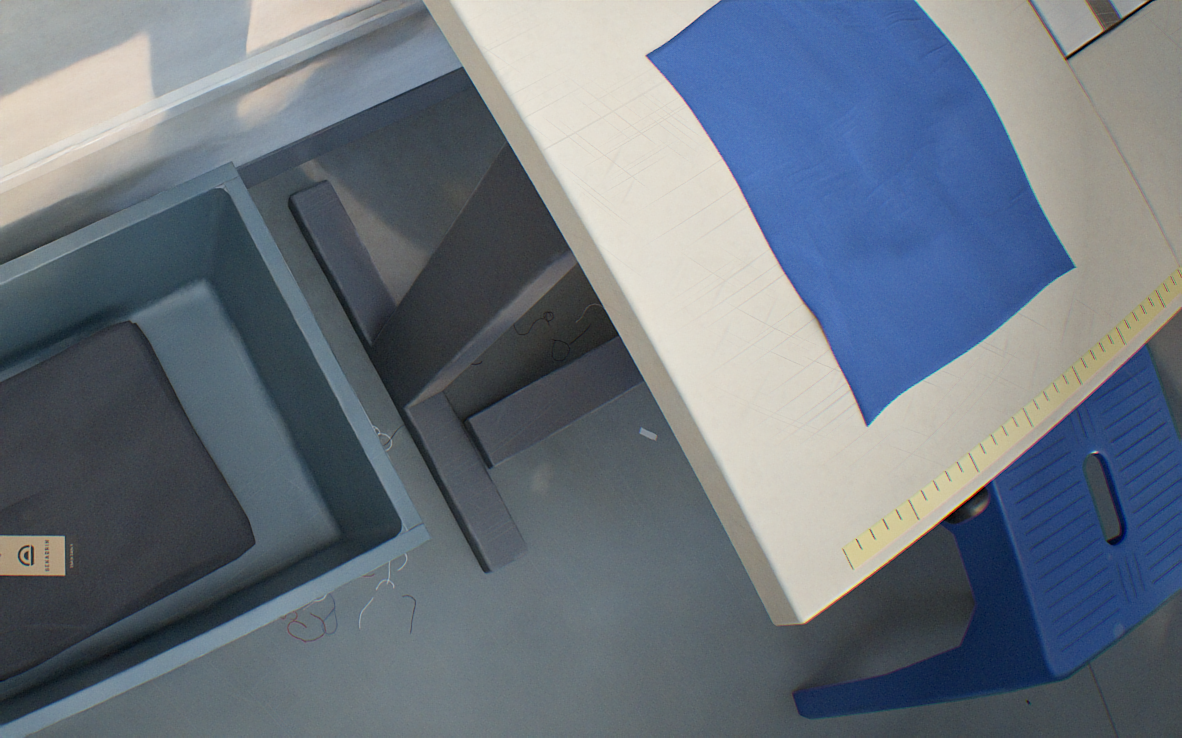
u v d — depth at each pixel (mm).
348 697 1248
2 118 968
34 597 1190
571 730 1244
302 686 1249
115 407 1259
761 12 673
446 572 1298
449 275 1001
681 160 639
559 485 1335
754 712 1256
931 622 1296
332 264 1369
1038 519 882
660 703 1257
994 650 910
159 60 1012
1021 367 611
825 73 663
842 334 611
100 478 1235
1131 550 875
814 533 576
